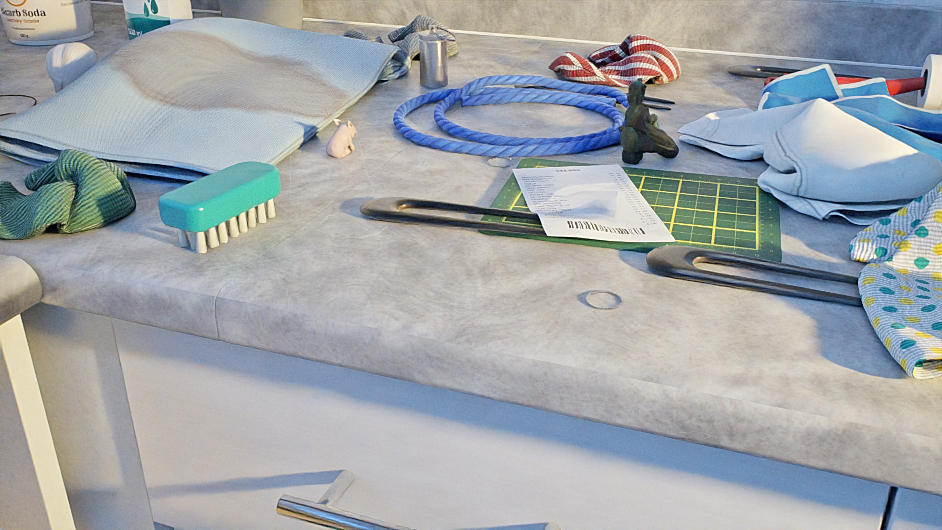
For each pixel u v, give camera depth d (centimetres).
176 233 55.9
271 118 71.3
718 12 95.1
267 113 72.0
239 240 55.0
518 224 56.1
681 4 96.1
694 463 45.3
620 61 87.9
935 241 49.7
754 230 55.3
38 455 58.3
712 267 51.6
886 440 38.7
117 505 64.8
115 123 69.2
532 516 50.7
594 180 62.6
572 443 47.5
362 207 58.2
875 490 42.4
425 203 58.2
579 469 48.1
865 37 91.2
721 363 42.7
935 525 42.0
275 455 56.1
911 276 49.7
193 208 51.7
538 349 43.9
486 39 103.0
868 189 57.3
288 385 53.1
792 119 65.5
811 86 79.3
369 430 52.3
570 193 60.5
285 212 58.8
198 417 57.1
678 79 87.6
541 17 102.1
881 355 43.3
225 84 77.2
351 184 63.2
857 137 58.6
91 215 55.7
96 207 55.9
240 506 59.3
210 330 50.2
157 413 58.3
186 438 58.4
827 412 39.6
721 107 79.3
